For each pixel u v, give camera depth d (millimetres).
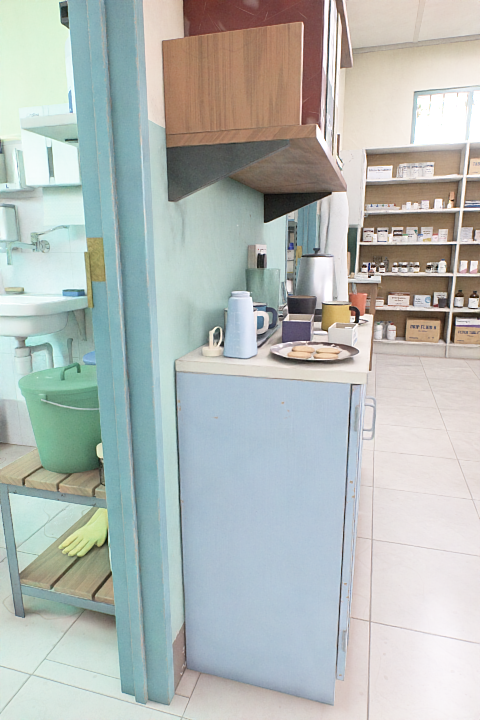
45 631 1303
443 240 4438
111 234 846
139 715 1067
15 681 1152
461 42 4168
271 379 948
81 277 2216
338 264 3264
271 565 1046
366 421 2879
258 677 1127
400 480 2144
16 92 2107
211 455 1025
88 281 891
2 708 1085
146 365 901
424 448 2487
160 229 904
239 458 1008
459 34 4113
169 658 1070
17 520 1839
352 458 940
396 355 4659
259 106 838
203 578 1106
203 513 1065
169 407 996
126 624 1066
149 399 916
